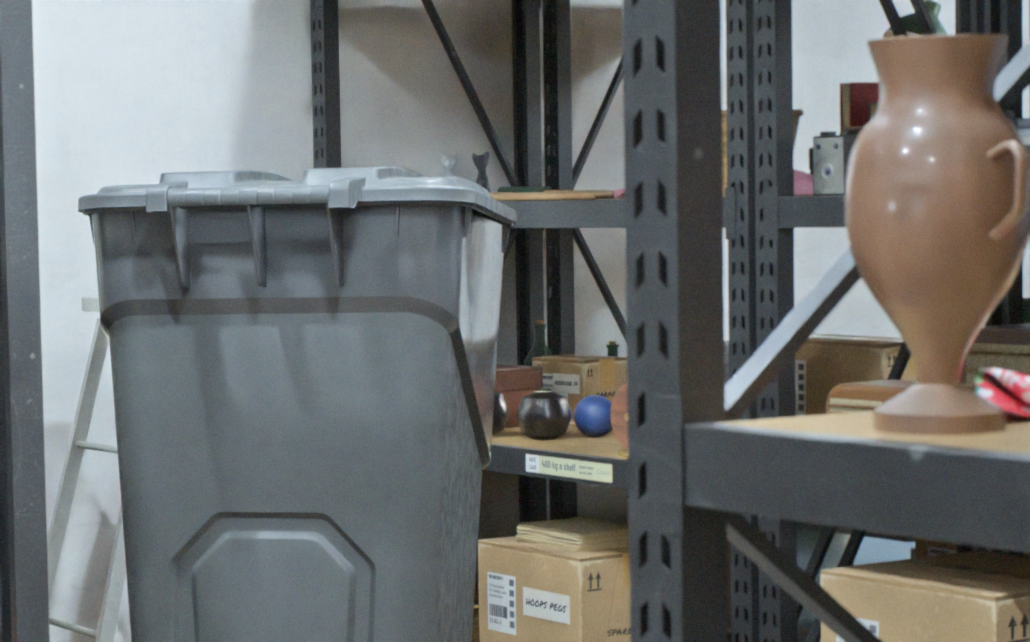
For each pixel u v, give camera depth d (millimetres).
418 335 4226
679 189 1793
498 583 5607
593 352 6548
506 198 5539
